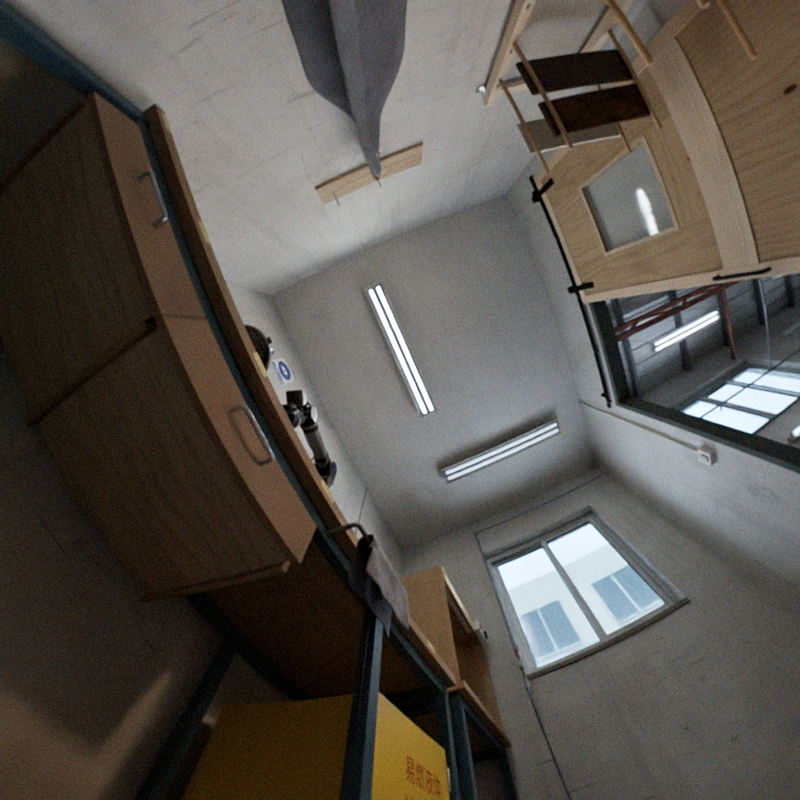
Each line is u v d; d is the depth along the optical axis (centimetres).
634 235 119.0
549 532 229.4
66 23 21.9
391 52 57.8
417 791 36.8
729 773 46.8
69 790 19.7
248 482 43.9
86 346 38.8
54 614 34.8
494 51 68.8
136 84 39.1
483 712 83.0
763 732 50.7
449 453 261.0
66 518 45.7
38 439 45.6
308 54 52.2
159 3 27.6
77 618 38.3
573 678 111.4
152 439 42.3
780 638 72.8
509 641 147.8
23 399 44.5
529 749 88.7
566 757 79.7
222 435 42.5
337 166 107.1
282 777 32.9
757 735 51.1
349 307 235.2
